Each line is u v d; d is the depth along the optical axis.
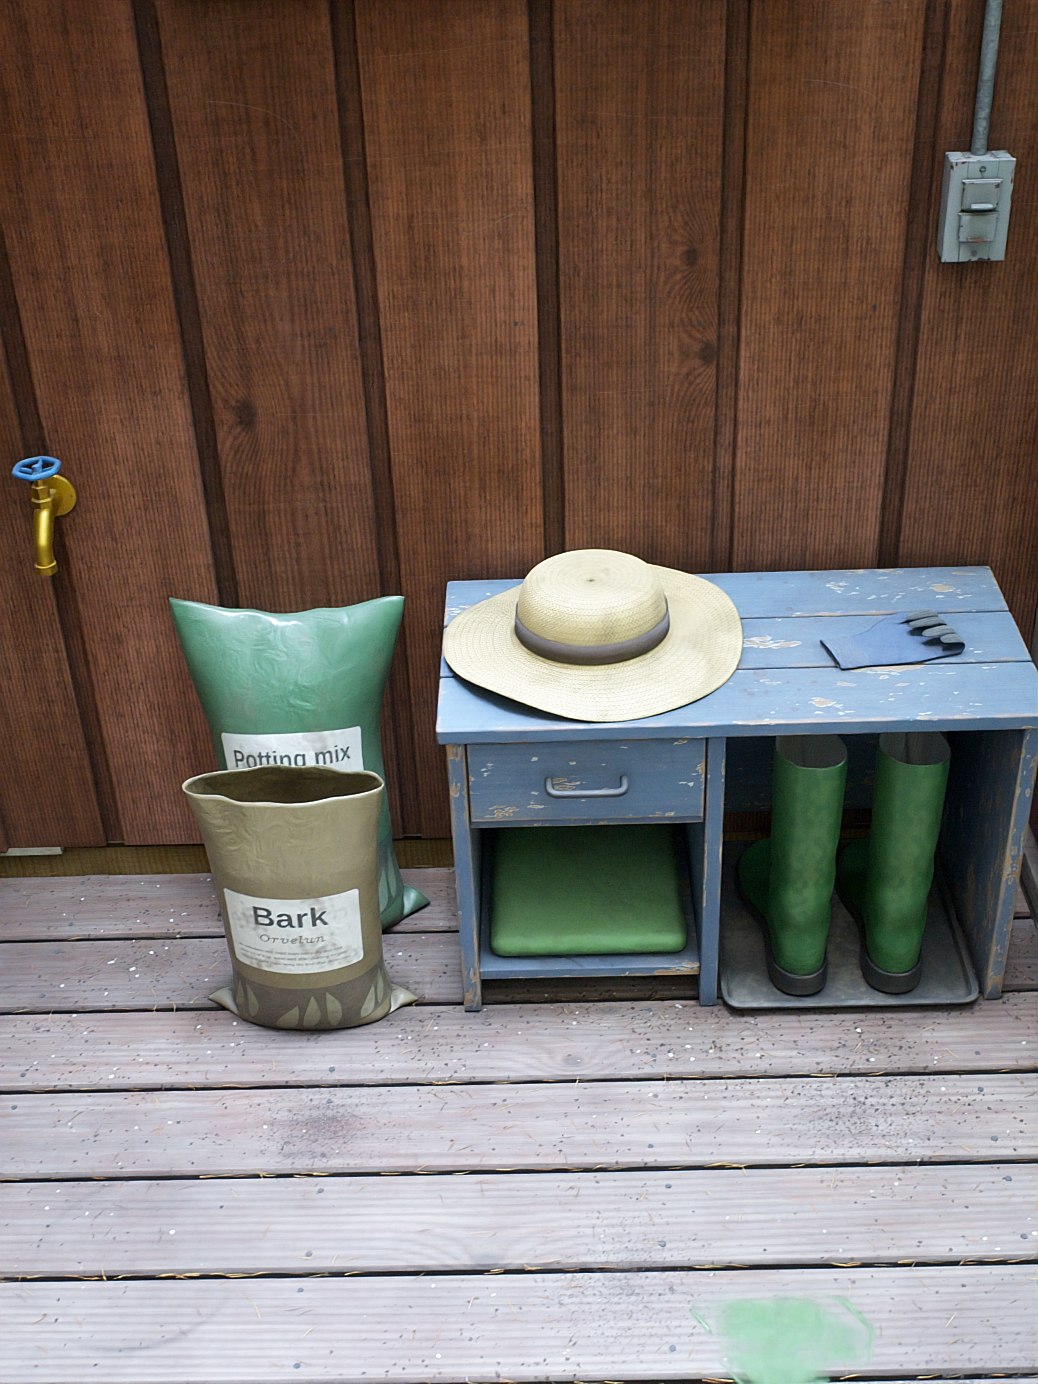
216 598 2.378
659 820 2.141
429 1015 2.308
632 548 2.330
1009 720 2.033
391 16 1.958
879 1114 2.134
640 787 2.102
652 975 2.356
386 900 2.430
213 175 2.059
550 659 2.113
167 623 2.400
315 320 2.157
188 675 2.447
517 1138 2.124
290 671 2.250
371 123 2.024
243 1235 2.017
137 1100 2.200
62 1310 1.938
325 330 2.164
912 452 2.249
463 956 2.255
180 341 2.175
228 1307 1.934
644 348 2.174
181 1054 2.265
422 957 2.403
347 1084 2.217
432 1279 1.955
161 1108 2.187
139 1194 2.073
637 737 2.051
